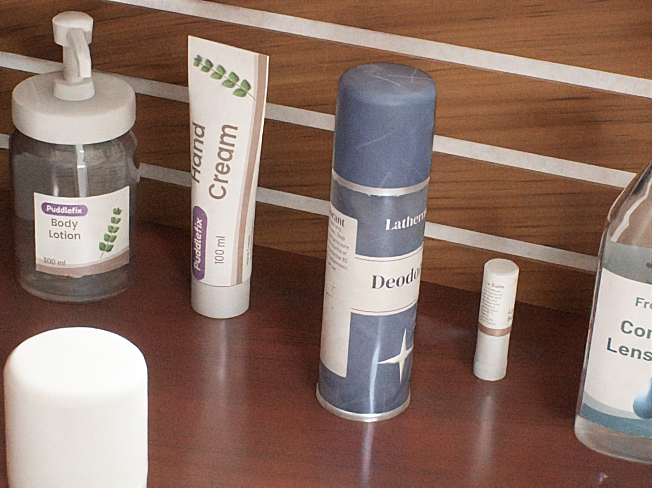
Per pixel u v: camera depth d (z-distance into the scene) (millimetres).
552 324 1009
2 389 914
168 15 1027
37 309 991
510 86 972
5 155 1113
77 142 947
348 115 833
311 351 967
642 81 949
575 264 1012
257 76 928
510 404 930
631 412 868
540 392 942
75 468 586
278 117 1036
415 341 983
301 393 928
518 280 1025
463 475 868
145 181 1085
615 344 855
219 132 949
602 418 876
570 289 1016
